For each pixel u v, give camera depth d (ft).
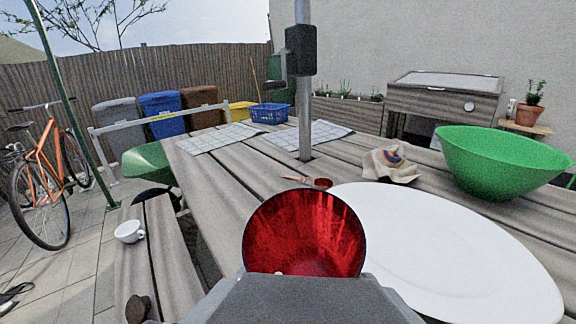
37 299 2.596
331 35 7.963
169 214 2.716
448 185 1.356
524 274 0.602
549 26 3.137
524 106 3.549
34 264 3.249
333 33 7.853
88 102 6.896
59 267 3.254
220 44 9.447
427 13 5.024
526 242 0.800
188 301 1.581
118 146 6.802
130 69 7.493
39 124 5.963
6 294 2.394
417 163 1.748
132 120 6.816
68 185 4.309
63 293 2.764
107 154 7.919
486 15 3.927
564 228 0.825
